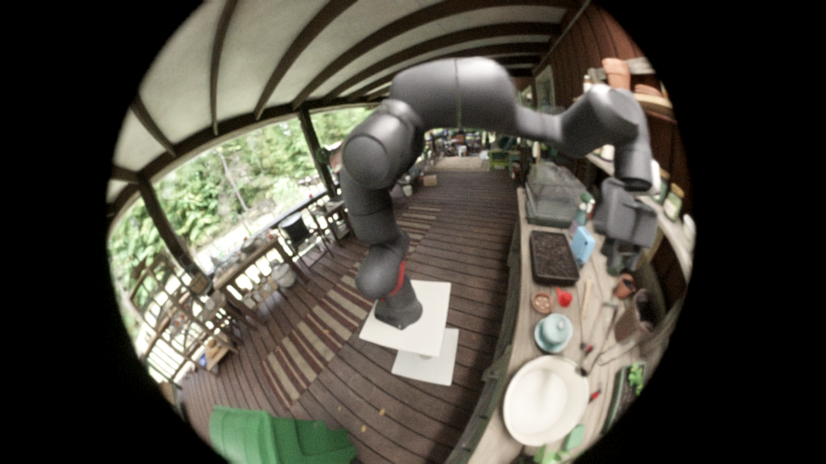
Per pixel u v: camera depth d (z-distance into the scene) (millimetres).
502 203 2550
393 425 611
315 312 1555
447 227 2372
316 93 1972
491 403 303
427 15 656
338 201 2940
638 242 98
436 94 175
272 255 4554
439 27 908
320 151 2370
